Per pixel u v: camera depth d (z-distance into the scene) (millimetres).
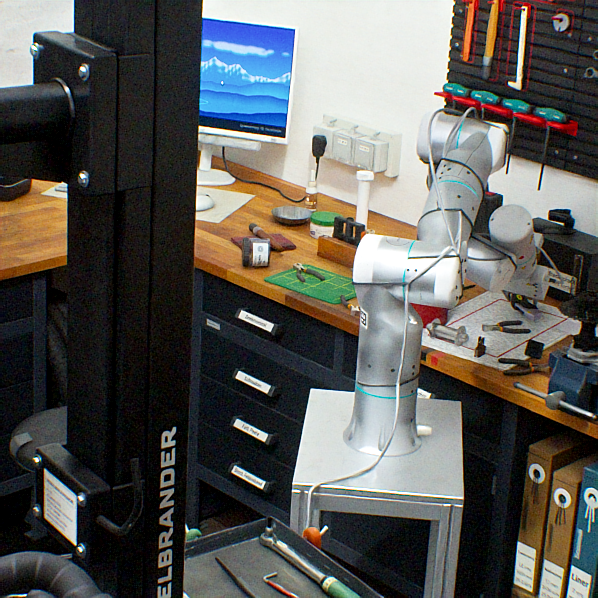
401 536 3787
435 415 3259
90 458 1913
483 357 3534
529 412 3460
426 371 3606
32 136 1712
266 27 4535
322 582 2288
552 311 3836
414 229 4405
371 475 2986
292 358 3941
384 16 4387
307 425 3180
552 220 3966
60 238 4166
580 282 3854
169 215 1807
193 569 2333
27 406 4151
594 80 3881
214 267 4042
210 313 4147
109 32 1726
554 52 3951
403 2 4324
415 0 4290
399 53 4376
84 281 1846
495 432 3489
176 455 1930
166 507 1948
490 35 4048
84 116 1705
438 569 2977
